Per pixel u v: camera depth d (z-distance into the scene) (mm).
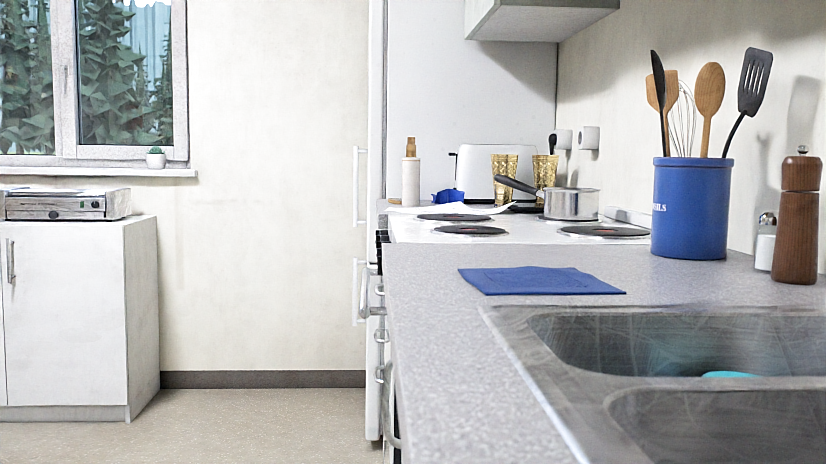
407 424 443
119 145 3301
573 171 2325
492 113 2527
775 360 767
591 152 2138
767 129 1193
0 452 2578
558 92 2519
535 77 2523
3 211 2819
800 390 521
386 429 965
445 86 2506
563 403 472
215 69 3148
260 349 3293
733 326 763
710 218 1149
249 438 2738
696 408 516
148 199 3189
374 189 2529
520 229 1567
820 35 1055
